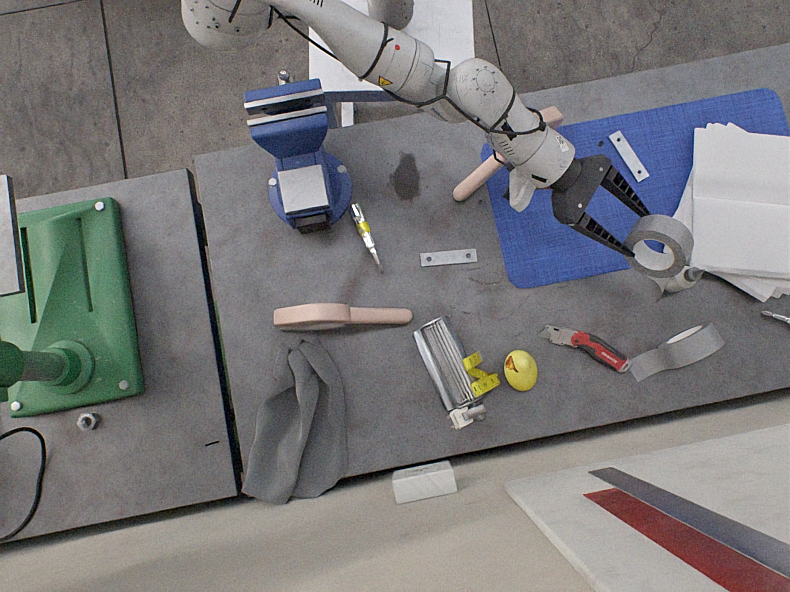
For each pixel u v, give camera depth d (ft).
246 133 6.559
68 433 3.564
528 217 3.560
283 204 3.170
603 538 1.563
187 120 6.580
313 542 2.305
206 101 6.609
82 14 6.746
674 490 1.881
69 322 3.536
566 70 6.655
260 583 1.908
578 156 3.610
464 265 3.530
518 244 3.539
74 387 3.440
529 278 3.512
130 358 3.511
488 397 3.429
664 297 3.504
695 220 3.421
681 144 3.620
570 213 2.821
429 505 2.546
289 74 3.346
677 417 3.592
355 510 2.749
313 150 3.241
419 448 3.391
